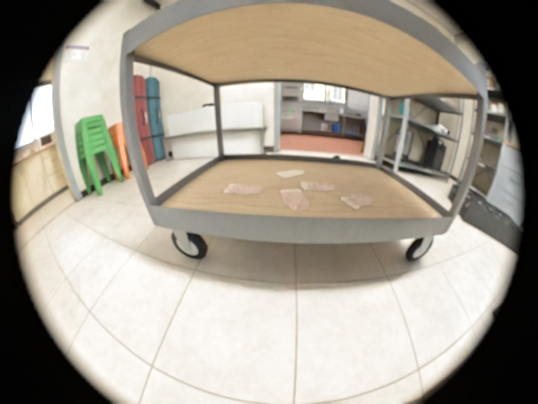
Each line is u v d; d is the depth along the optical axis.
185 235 0.350
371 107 1.492
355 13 0.083
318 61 0.301
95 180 0.752
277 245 0.482
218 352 0.190
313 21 0.130
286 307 0.293
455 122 1.024
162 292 0.295
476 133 0.099
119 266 0.327
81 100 0.507
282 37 0.196
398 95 0.387
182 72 0.310
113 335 0.134
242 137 1.518
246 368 0.165
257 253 0.451
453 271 0.235
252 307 0.294
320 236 0.260
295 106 4.529
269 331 0.241
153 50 0.154
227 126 1.468
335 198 0.358
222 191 0.393
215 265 0.402
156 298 0.274
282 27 0.159
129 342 0.142
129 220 0.562
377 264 0.372
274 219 0.250
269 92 1.480
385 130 0.527
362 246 0.450
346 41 0.170
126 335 0.154
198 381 0.122
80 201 0.723
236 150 1.596
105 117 0.896
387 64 0.201
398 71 0.209
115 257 0.354
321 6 0.089
